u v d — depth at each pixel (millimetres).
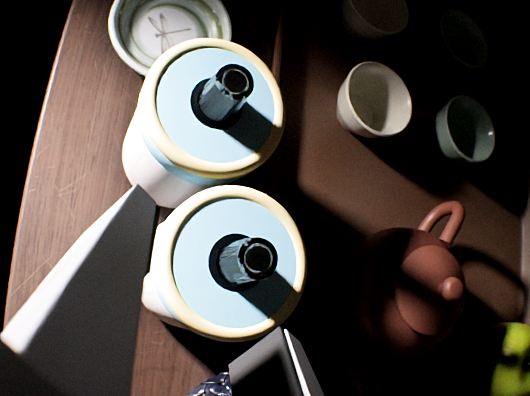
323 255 403
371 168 435
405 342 342
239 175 266
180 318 240
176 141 255
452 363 429
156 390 342
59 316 51
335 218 413
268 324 252
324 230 407
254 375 120
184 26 394
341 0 432
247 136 269
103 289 65
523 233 487
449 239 370
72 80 362
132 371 56
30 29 1083
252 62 278
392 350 346
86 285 62
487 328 422
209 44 270
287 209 399
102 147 362
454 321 343
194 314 241
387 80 419
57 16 1112
